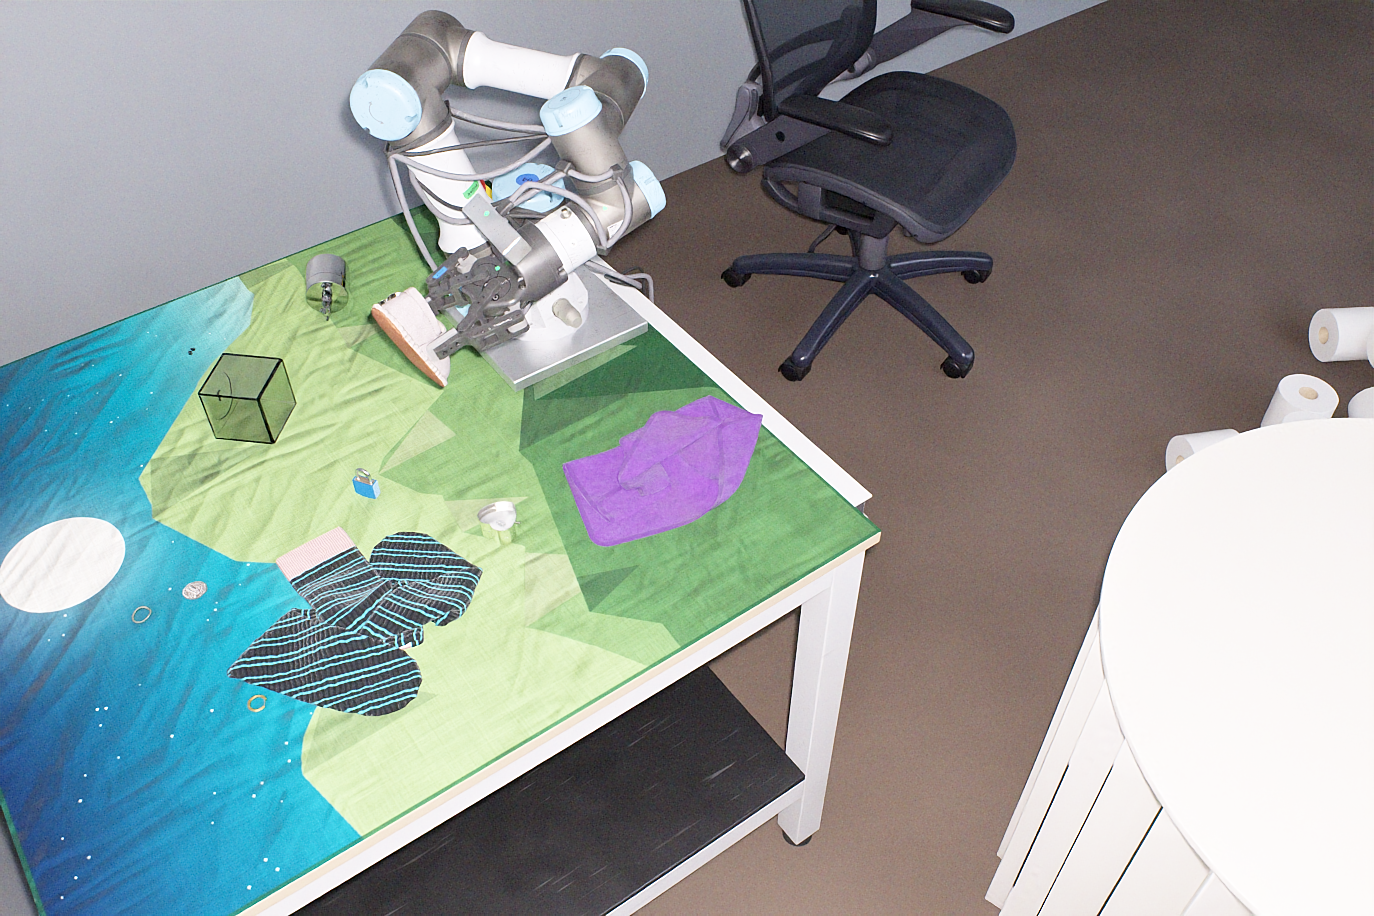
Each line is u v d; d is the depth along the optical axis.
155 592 1.309
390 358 1.582
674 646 1.254
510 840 1.638
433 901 1.577
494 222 1.212
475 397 1.527
